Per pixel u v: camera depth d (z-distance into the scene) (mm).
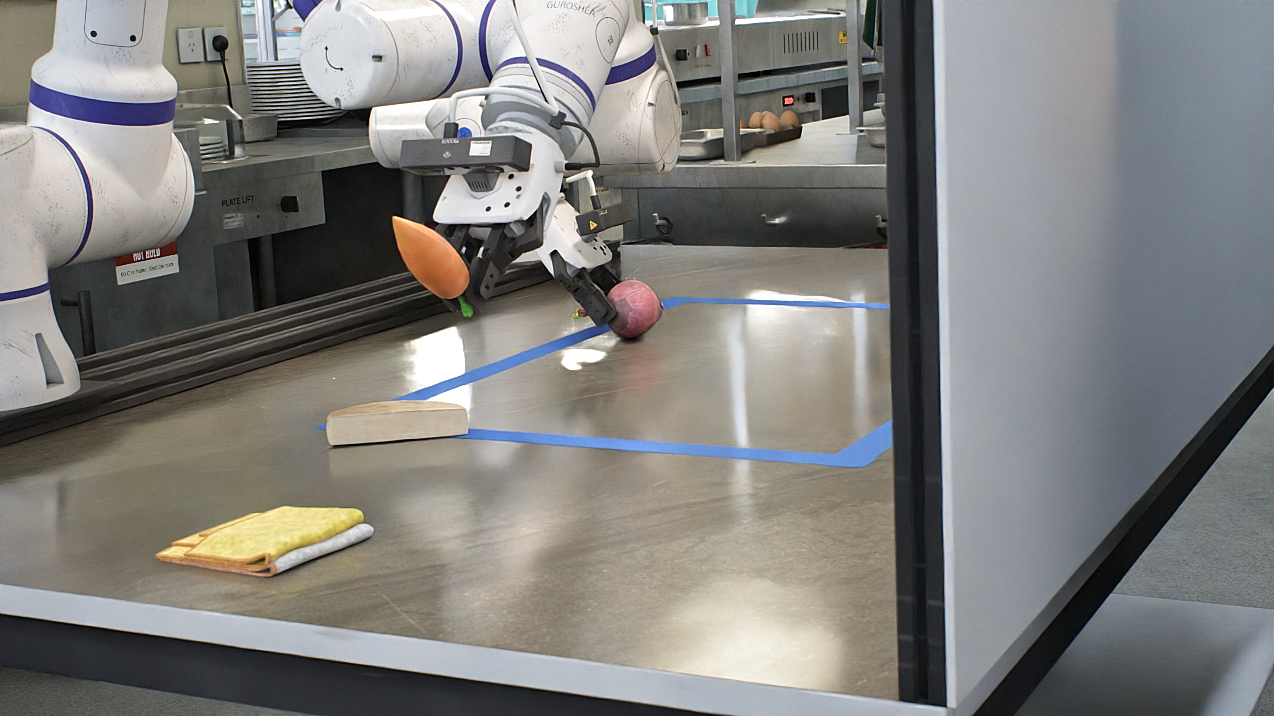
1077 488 1341
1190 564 3908
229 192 4009
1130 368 1478
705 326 2437
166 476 1769
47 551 1533
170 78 2106
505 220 1661
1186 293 1665
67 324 3407
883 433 1798
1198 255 1708
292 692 1347
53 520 1630
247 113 4929
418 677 1293
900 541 1099
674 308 2592
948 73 1041
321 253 4917
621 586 1366
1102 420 1401
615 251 3124
